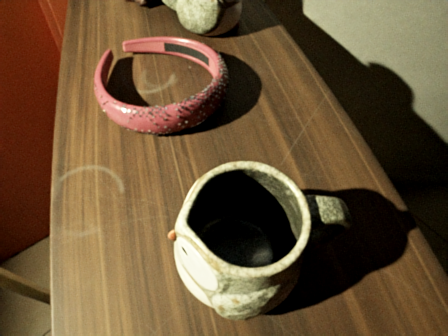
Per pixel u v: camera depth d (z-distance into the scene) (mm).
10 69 704
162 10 466
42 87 798
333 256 247
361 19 741
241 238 249
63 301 221
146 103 343
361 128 1124
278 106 346
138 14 458
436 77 896
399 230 261
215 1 370
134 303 223
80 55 395
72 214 263
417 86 933
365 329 213
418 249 250
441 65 855
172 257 245
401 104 1008
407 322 215
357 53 834
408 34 770
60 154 301
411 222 265
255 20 454
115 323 214
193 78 369
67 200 271
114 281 232
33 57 722
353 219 267
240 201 253
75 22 445
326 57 851
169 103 344
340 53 836
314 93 361
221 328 214
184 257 181
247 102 348
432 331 211
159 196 276
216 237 249
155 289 230
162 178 287
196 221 246
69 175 287
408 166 1359
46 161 997
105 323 214
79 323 213
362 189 285
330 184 288
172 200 274
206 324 216
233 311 178
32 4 632
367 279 235
